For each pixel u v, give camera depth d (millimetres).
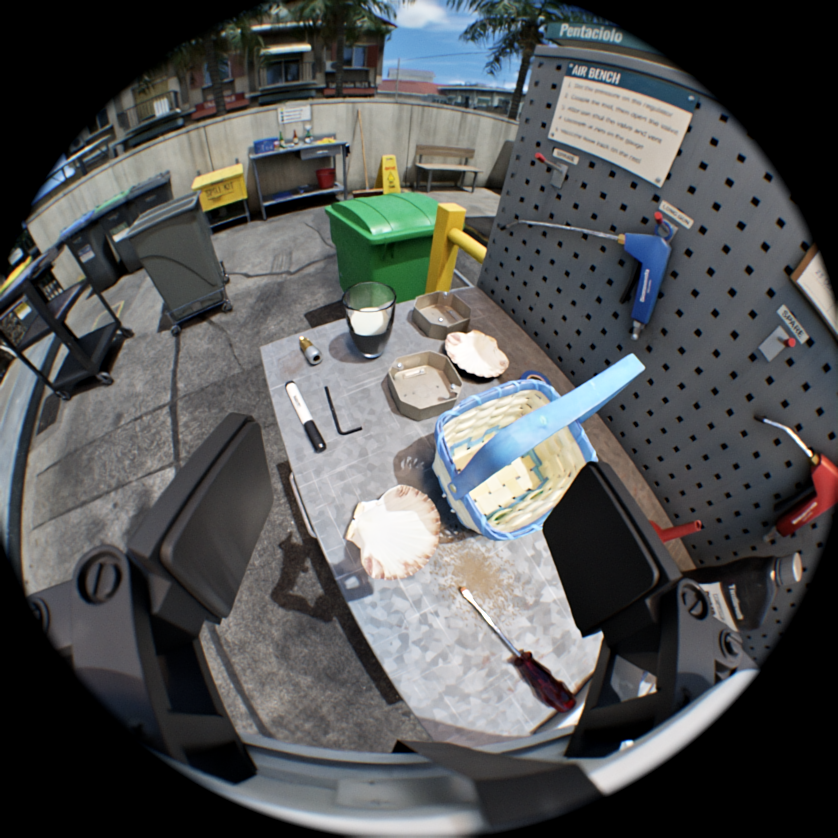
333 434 398
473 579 306
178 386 1386
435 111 2752
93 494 923
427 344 513
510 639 263
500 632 259
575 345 456
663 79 93
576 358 465
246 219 2846
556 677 230
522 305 537
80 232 1276
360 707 687
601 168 255
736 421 220
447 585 301
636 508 51
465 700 218
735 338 205
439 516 348
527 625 273
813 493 101
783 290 115
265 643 784
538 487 357
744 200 113
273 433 1300
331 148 2400
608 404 432
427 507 335
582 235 346
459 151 3411
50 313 713
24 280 450
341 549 314
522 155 352
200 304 1567
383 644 255
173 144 1597
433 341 518
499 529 275
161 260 1165
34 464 853
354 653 819
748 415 201
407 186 3771
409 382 459
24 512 648
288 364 461
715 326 218
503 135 3413
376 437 402
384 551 314
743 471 216
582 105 208
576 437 312
